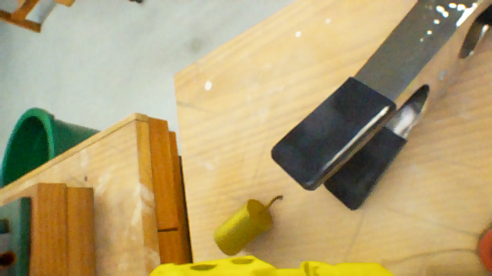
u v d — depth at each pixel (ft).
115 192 1.440
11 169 5.456
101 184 1.517
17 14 9.466
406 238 0.678
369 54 0.778
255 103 0.961
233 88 1.020
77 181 1.657
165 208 1.423
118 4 7.482
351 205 0.725
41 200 1.357
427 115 0.686
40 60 9.869
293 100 0.886
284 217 0.853
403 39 0.544
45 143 5.703
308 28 0.888
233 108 1.009
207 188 1.027
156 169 1.449
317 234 0.794
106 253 1.420
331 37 0.844
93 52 7.880
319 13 0.874
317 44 0.865
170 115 5.805
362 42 0.792
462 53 0.659
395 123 0.695
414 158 0.690
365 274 0.227
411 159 0.693
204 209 1.023
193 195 1.059
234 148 0.984
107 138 1.540
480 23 0.632
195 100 1.115
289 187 0.857
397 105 0.528
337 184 0.750
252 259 0.263
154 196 1.398
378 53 0.556
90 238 1.475
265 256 0.871
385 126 0.676
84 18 8.447
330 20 0.852
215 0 5.525
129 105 6.624
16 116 10.437
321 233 0.788
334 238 0.768
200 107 1.096
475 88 0.641
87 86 7.819
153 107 6.134
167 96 5.930
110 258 1.397
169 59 6.047
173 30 6.099
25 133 5.402
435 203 0.655
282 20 0.944
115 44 7.303
